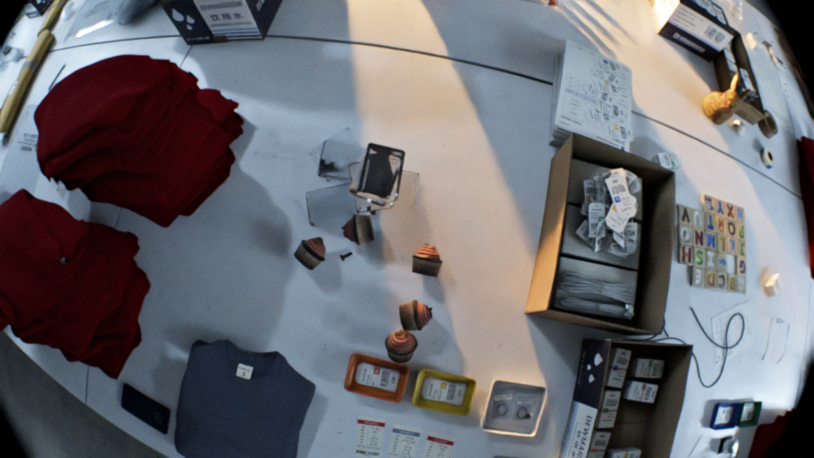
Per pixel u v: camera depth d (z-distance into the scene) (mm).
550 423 780
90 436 1560
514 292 854
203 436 746
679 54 1017
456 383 806
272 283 870
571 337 825
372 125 953
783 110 978
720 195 895
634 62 1000
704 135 942
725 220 868
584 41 1016
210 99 913
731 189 899
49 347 827
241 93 990
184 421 755
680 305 829
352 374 816
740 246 849
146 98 651
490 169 921
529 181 912
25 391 1599
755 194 894
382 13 1042
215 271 878
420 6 1047
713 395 761
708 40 922
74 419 1580
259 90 989
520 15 1037
